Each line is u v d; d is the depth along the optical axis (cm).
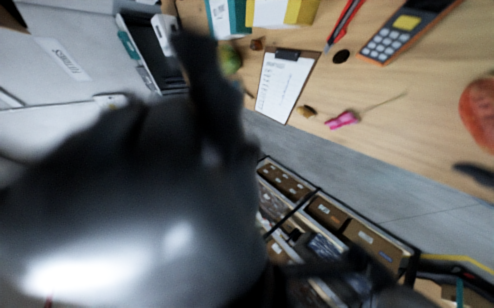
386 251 127.1
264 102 61.3
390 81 29.0
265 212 160.5
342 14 28.6
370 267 8.0
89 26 125.9
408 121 30.1
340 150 133.8
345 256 9.2
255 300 5.4
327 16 31.1
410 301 13.6
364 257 8.5
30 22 109.1
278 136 195.3
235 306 5.4
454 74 23.0
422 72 25.3
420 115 28.3
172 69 185.8
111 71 153.6
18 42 111.7
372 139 37.2
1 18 53.1
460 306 88.5
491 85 19.0
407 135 31.4
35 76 127.2
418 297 15.6
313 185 193.8
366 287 107.7
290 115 54.1
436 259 119.3
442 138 27.7
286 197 186.5
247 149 5.5
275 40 43.1
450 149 27.7
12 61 115.7
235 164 5.2
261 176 214.6
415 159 32.6
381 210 134.4
